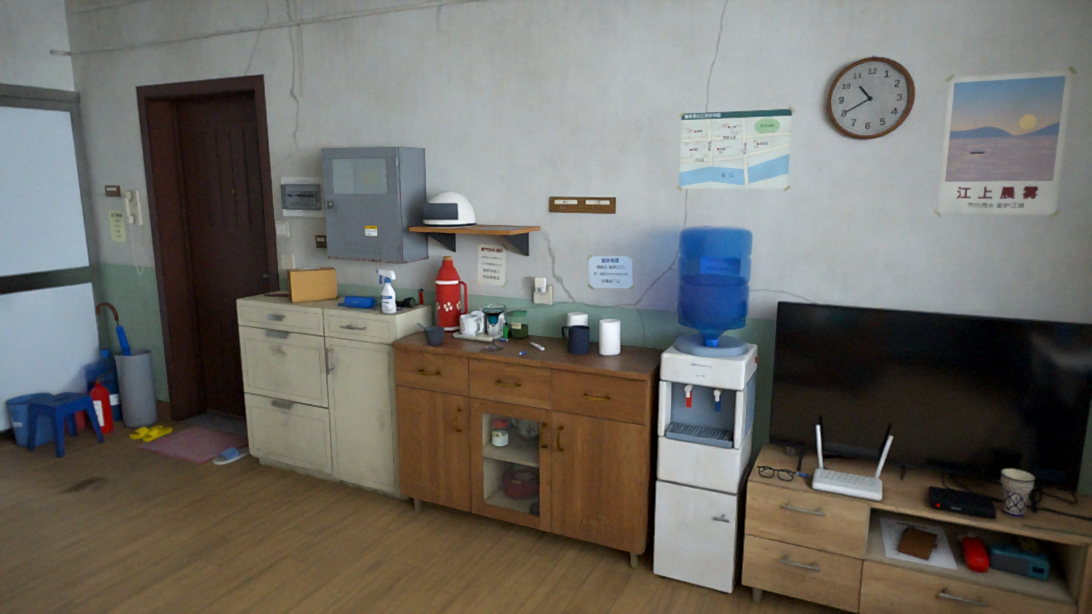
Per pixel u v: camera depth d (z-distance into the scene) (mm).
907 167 2411
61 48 4319
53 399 4010
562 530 2851
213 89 3841
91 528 3124
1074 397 2177
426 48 3198
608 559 2858
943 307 2434
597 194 2943
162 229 4279
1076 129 2185
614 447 2678
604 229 2955
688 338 2669
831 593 2384
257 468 3764
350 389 3343
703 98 2680
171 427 4329
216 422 4474
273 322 3503
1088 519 2164
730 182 2687
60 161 4329
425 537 3037
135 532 3087
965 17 2265
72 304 4464
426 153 3295
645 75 2766
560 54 2911
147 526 3140
